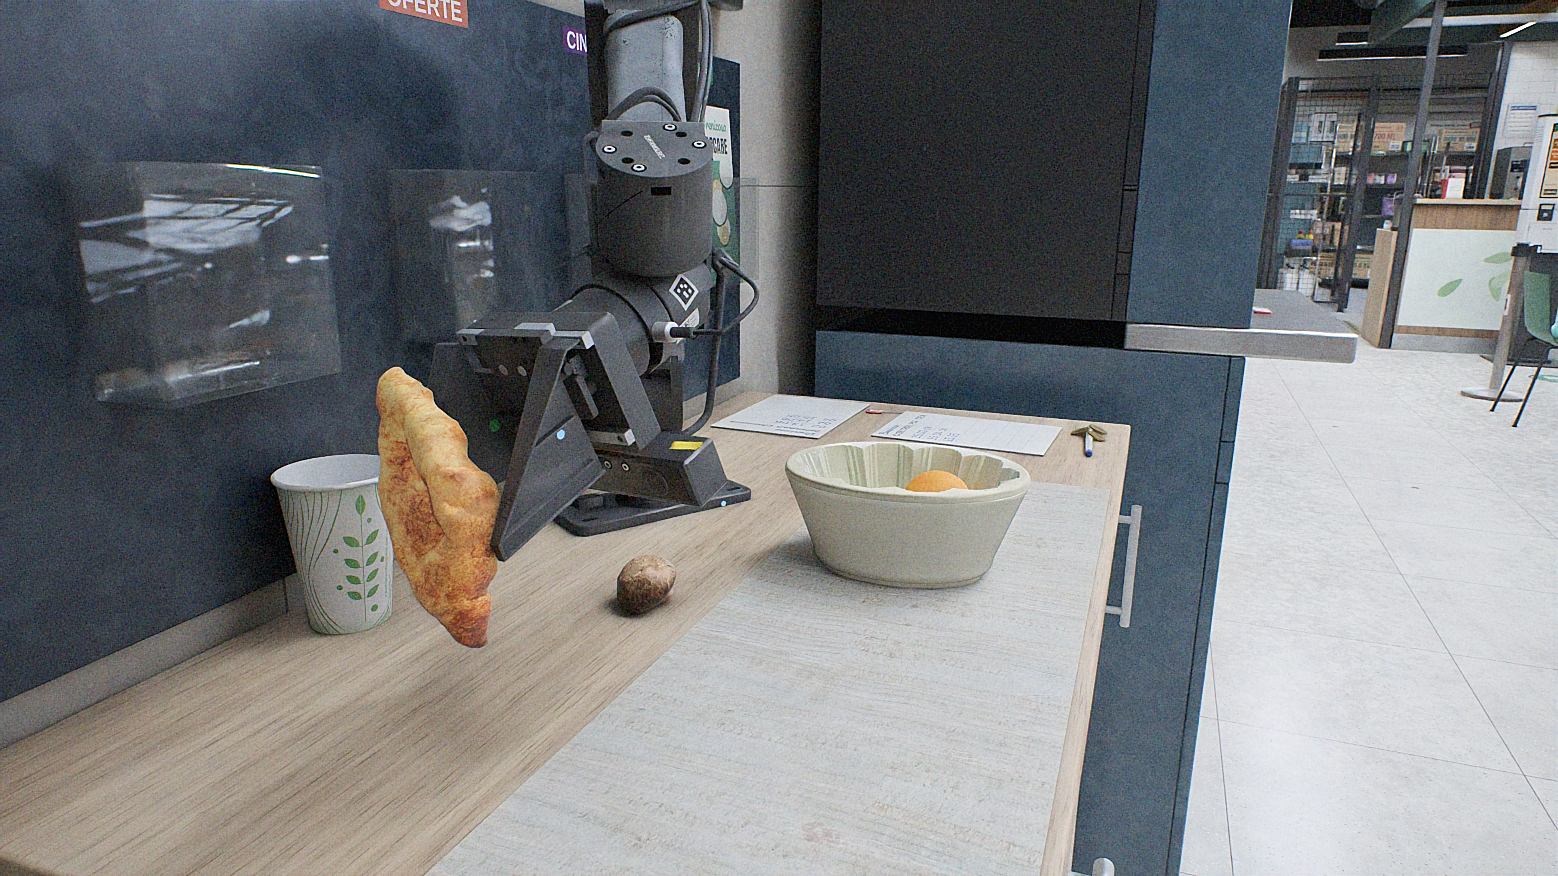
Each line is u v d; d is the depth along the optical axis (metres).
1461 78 11.864
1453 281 7.481
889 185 1.449
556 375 0.453
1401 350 7.642
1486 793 2.016
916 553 0.728
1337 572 3.176
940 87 1.392
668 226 0.503
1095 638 0.675
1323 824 1.911
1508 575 3.166
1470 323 7.504
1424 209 7.443
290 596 0.709
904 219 1.453
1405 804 1.977
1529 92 9.016
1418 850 1.839
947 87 1.388
